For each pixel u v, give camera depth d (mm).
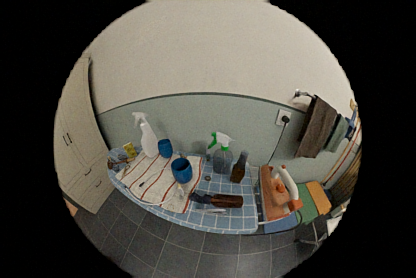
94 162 563
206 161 445
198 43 239
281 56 188
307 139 283
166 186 303
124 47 209
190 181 335
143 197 240
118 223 447
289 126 358
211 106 405
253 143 464
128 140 692
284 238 372
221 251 434
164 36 210
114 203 655
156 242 444
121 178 284
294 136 376
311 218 199
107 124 664
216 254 407
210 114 428
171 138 557
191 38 224
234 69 291
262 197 255
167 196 266
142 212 717
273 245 356
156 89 394
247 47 215
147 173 346
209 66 302
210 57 276
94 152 577
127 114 522
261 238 484
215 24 164
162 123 508
